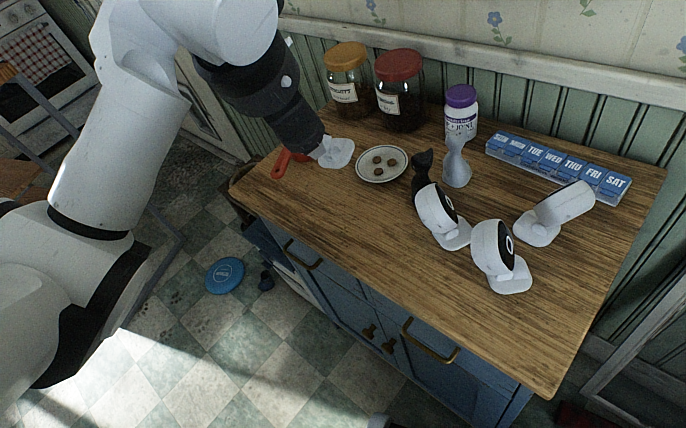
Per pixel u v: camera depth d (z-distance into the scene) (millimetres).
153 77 329
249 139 1766
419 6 674
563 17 532
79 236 302
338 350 1340
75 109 2760
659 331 772
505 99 688
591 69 540
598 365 1117
